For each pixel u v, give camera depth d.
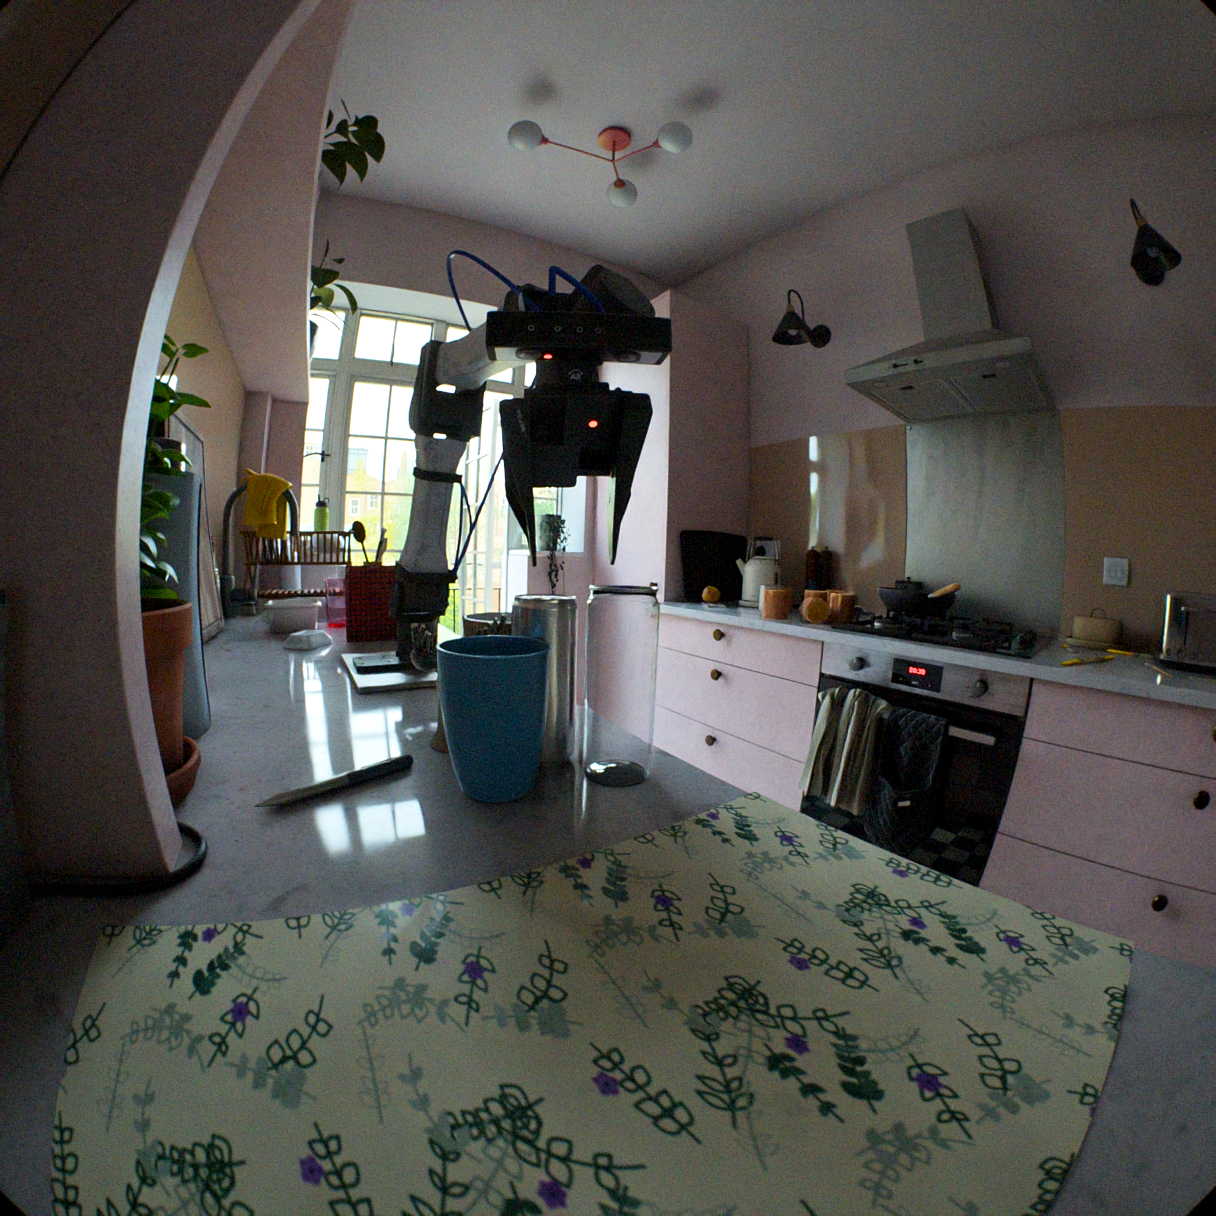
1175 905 0.411
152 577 0.315
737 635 1.609
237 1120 0.066
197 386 0.843
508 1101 0.106
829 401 1.882
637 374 2.176
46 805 0.131
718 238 2.105
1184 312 0.593
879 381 1.244
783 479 2.126
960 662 0.955
